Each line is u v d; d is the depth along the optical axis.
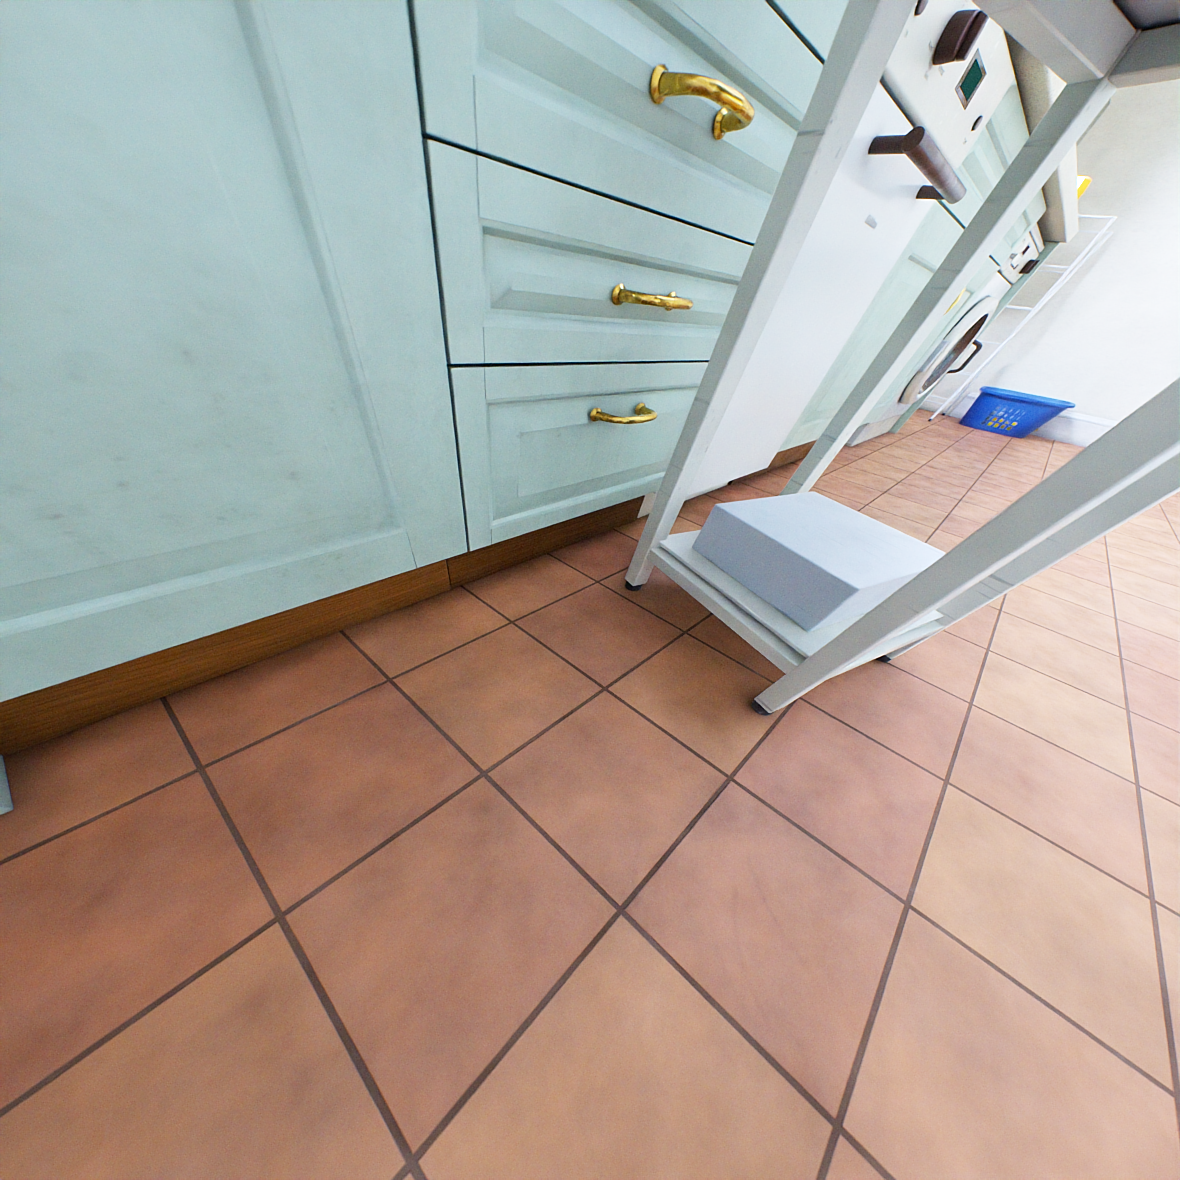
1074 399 2.391
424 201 0.264
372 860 0.368
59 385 0.220
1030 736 0.580
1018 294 2.308
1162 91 1.760
